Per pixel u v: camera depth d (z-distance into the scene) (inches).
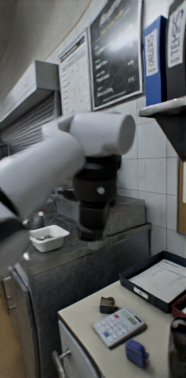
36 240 34.17
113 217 40.55
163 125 32.48
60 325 27.68
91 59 54.33
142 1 39.65
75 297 36.11
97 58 52.36
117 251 41.14
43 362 33.55
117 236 40.69
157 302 27.63
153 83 29.32
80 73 59.66
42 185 9.11
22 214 8.63
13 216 6.92
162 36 27.59
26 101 81.52
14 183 8.20
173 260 39.55
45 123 84.58
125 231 42.40
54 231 40.50
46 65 67.95
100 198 14.12
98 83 53.69
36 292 31.46
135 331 23.84
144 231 45.57
